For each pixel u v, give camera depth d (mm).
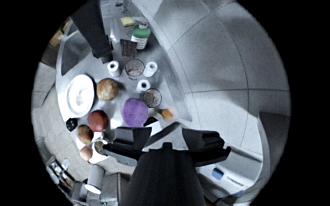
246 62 64
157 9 122
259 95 61
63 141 508
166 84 376
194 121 339
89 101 229
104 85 215
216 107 198
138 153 76
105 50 155
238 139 142
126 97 309
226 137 191
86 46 285
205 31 99
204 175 476
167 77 336
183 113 363
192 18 90
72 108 185
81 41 191
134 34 182
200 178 620
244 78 86
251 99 85
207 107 234
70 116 187
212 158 65
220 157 57
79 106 207
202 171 484
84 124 229
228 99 150
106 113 278
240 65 81
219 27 63
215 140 67
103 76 255
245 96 99
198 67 191
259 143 62
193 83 243
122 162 77
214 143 63
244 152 115
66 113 172
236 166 104
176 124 494
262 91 51
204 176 485
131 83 311
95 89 246
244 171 66
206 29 92
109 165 995
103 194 418
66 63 148
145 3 109
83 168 688
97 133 261
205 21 75
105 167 954
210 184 416
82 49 274
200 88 226
